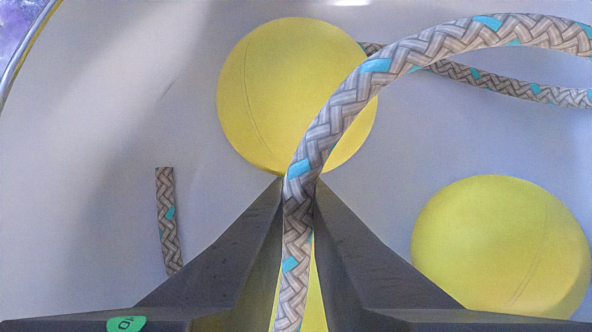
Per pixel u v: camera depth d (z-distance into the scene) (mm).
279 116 155
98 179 186
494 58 221
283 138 158
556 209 161
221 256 86
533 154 223
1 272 123
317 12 222
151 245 207
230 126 169
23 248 132
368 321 69
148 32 171
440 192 184
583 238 161
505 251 153
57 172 150
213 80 218
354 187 215
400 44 107
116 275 196
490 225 157
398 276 80
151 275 205
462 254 159
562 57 193
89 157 173
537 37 114
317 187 117
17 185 129
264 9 215
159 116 211
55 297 146
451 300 73
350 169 216
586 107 180
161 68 202
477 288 156
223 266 83
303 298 128
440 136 221
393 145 219
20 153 129
